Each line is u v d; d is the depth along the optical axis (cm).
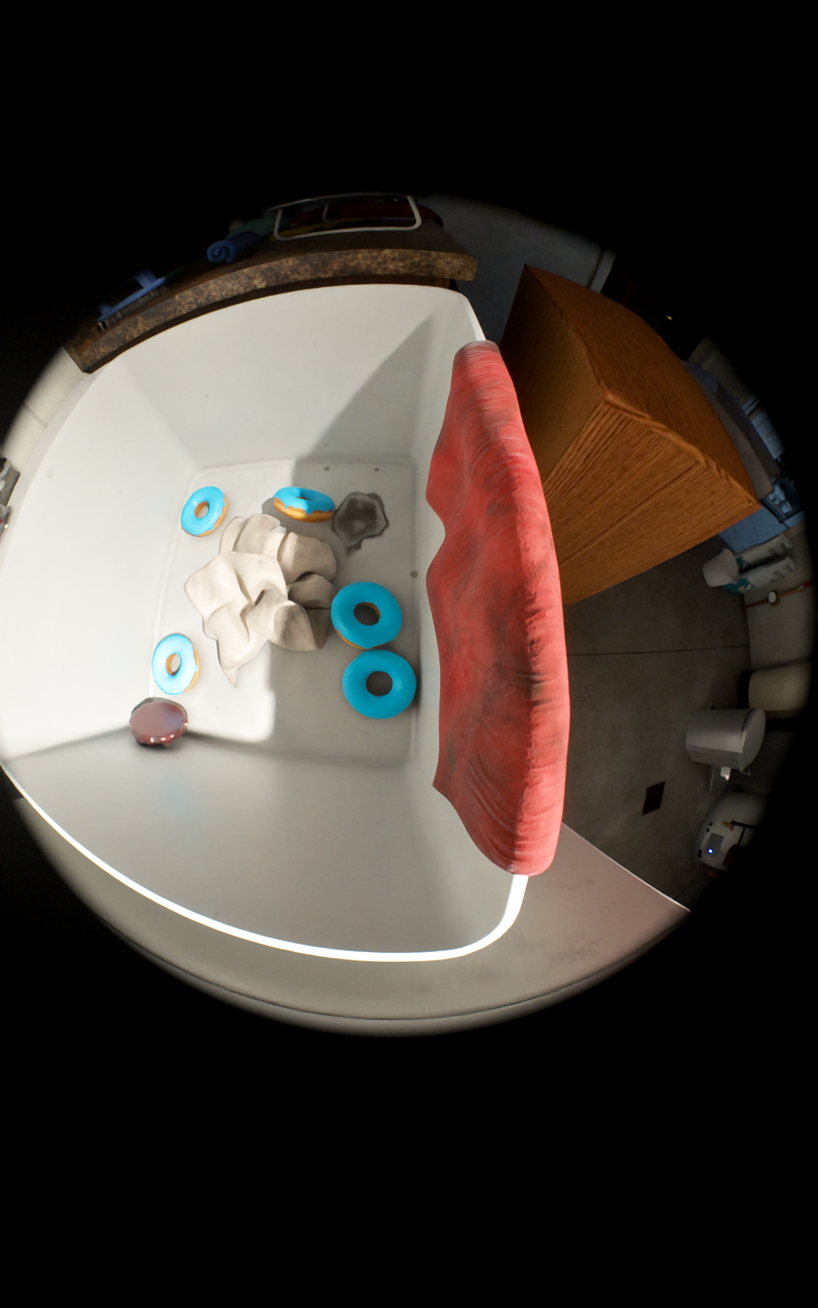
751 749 50.6
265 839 18.2
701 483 27.5
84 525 25.2
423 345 27.7
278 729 39.7
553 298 30.8
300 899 12.1
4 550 12.7
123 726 32.1
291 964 9.1
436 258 17.0
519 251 62.0
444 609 22.1
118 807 15.1
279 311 21.6
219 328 21.9
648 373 26.1
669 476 30.1
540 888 17.2
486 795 11.9
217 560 37.9
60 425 16.4
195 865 12.5
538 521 12.1
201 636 42.3
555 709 10.5
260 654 41.9
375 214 32.3
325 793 28.8
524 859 9.0
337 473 48.7
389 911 11.8
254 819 20.9
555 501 46.7
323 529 46.3
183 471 45.1
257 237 16.4
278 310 21.5
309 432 42.9
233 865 13.9
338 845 19.0
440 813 22.5
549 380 38.9
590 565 66.2
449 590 20.2
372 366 31.1
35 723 16.1
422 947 8.8
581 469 37.0
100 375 18.8
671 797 83.8
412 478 48.6
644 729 91.9
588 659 98.2
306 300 20.7
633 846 79.4
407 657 42.3
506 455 13.4
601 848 80.7
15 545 14.0
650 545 49.1
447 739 20.7
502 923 8.7
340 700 40.8
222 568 38.9
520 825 9.6
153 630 41.5
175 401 31.5
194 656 39.3
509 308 101.9
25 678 15.7
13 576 14.2
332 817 23.6
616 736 91.7
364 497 47.6
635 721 92.8
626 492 37.8
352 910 11.7
